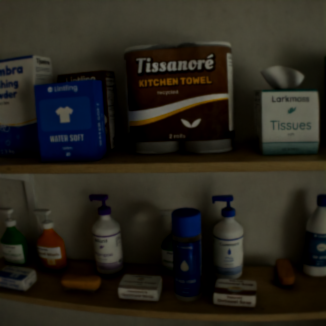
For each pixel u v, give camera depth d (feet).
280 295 2.276
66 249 3.075
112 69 2.663
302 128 1.991
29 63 2.373
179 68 2.127
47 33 2.695
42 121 2.185
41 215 3.049
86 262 2.968
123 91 2.683
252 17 2.395
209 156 2.120
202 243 2.824
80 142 2.175
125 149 2.572
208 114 2.144
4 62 2.399
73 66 2.714
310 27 2.329
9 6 2.704
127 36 2.589
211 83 2.106
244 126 2.572
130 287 2.344
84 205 2.946
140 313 2.238
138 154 2.325
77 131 2.162
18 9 2.695
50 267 2.812
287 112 1.987
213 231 2.583
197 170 1.968
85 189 2.913
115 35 2.603
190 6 2.459
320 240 2.392
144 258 2.948
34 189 2.994
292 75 2.114
